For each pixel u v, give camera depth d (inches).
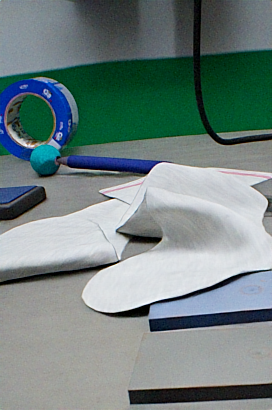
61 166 23.67
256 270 10.63
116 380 8.11
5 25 25.70
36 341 9.40
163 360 8.04
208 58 26.42
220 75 26.77
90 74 26.81
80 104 27.47
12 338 9.57
